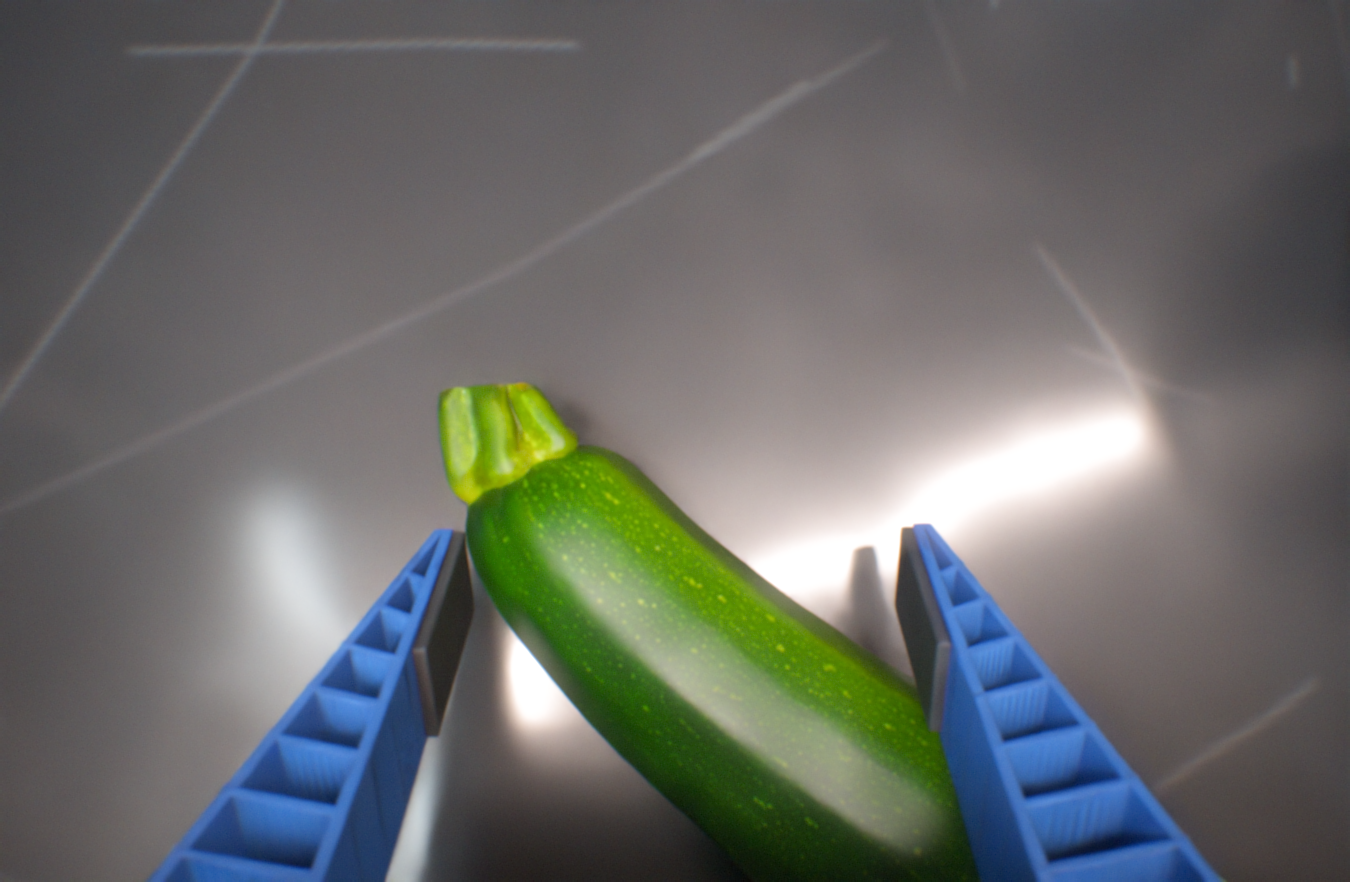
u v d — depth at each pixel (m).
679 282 0.219
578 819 0.204
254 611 0.209
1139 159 0.224
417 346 0.217
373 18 0.226
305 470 0.213
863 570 0.211
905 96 0.225
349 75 0.225
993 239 0.221
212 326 0.217
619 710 0.175
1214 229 0.222
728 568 0.181
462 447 0.188
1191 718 0.208
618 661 0.173
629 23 0.227
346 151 0.222
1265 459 0.215
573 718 0.207
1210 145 0.225
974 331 0.218
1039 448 0.215
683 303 0.219
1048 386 0.217
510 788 0.205
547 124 0.224
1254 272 0.221
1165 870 0.125
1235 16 0.229
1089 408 0.217
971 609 0.166
